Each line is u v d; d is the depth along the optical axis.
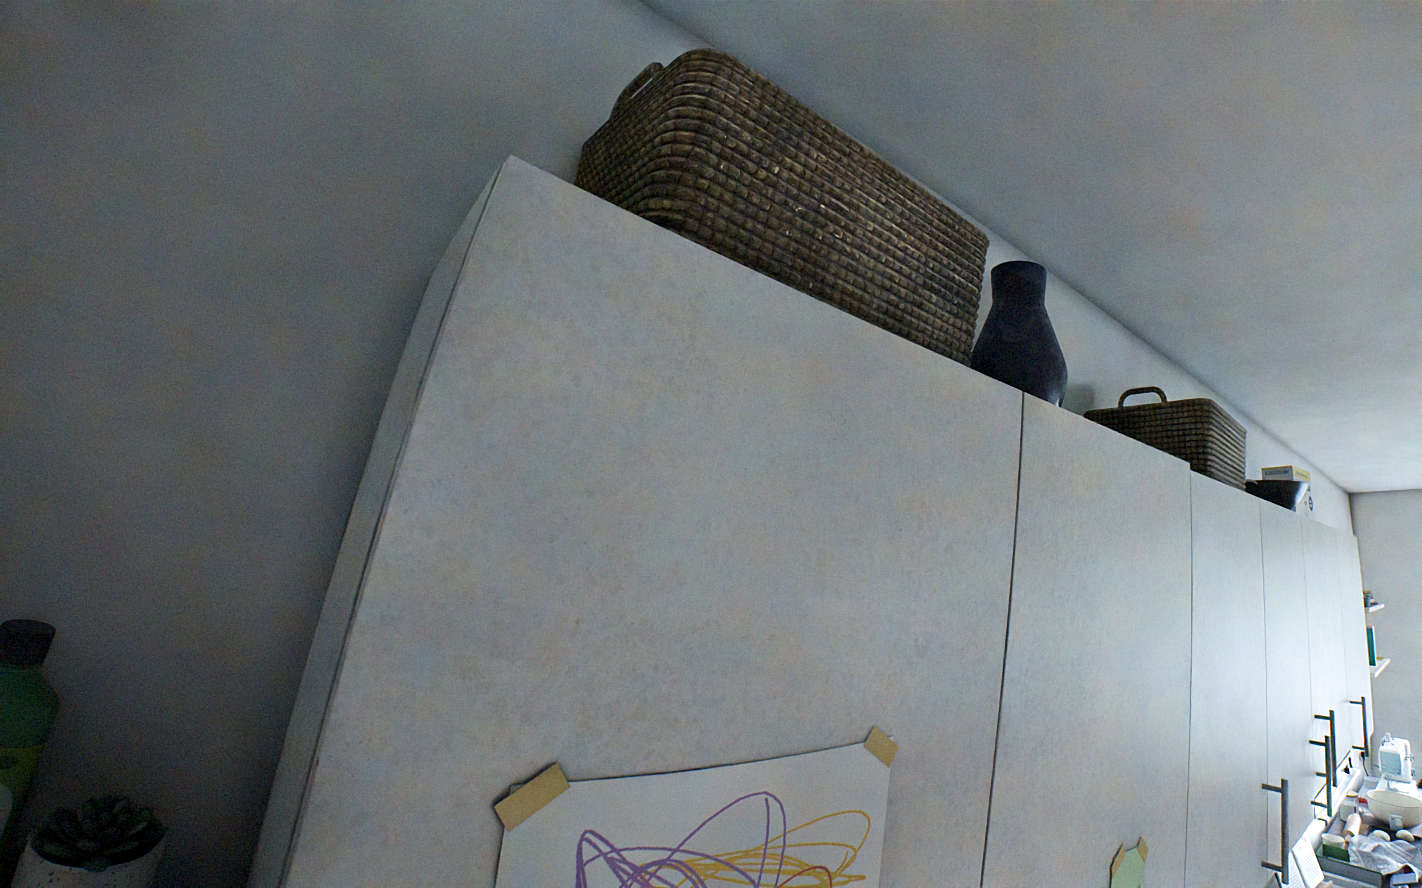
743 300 0.408
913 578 0.437
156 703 0.337
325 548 0.448
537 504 0.291
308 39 0.538
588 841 0.249
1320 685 1.192
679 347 0.369
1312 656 1.177
